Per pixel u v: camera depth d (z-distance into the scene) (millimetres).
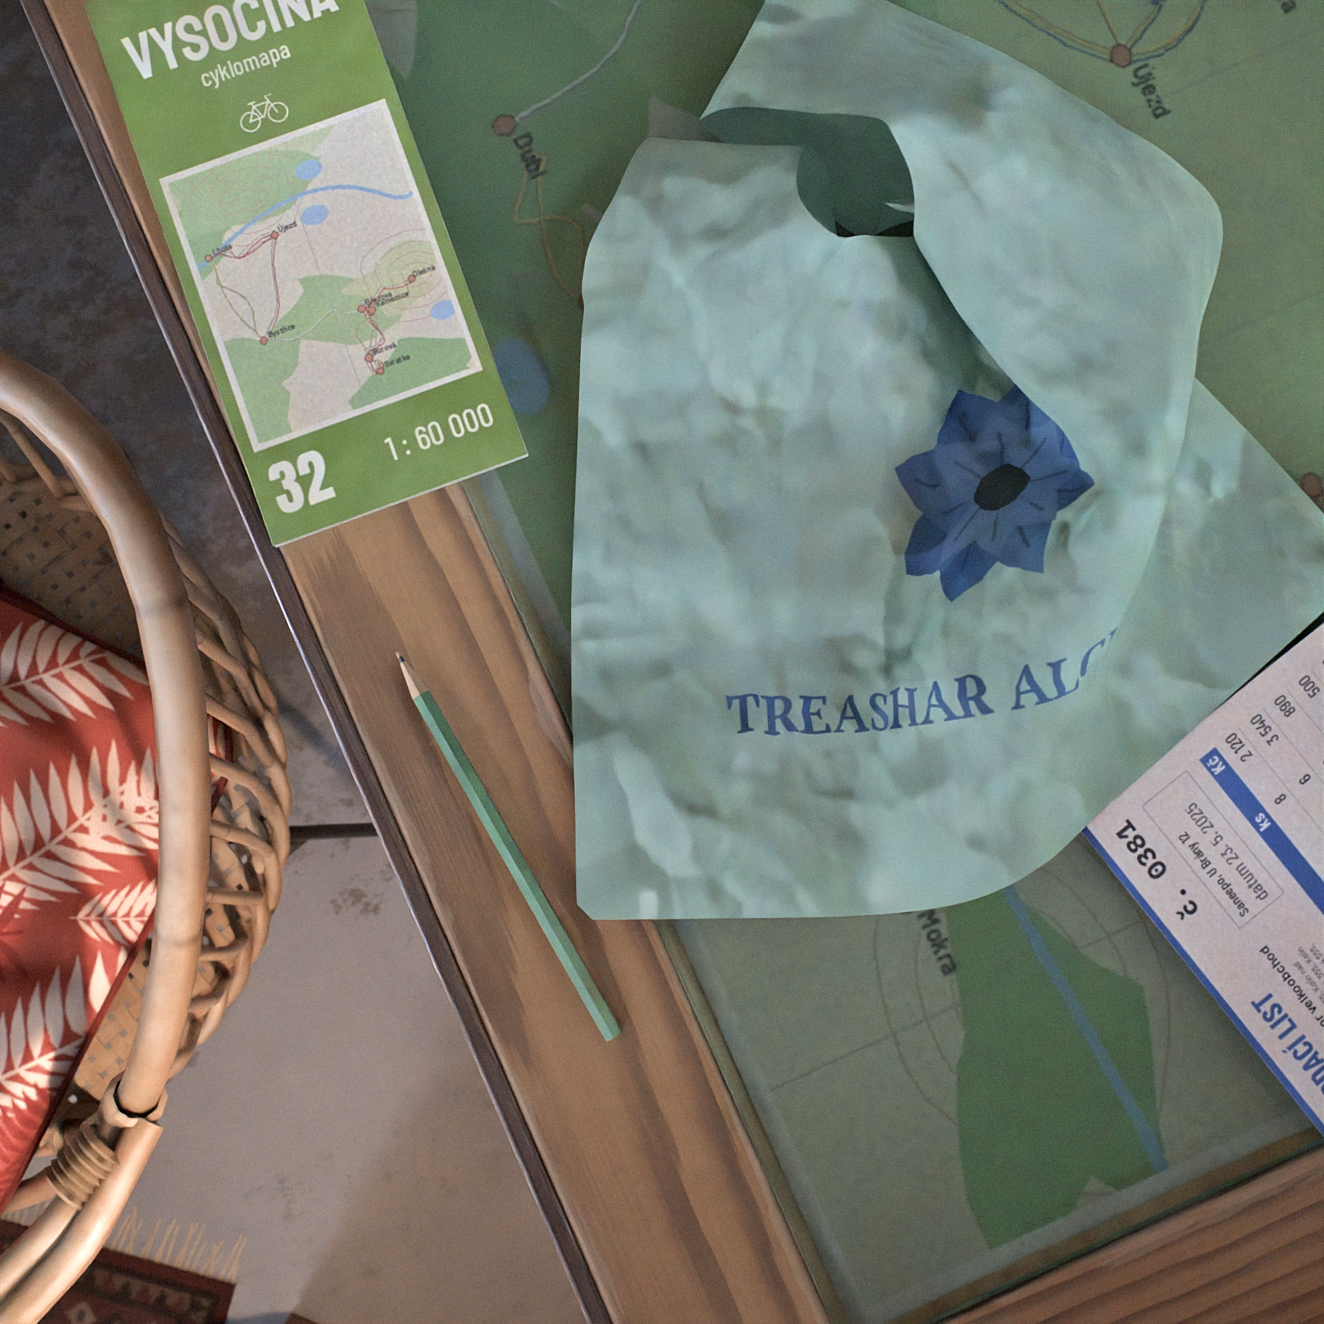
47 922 1169
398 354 699
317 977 1616
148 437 1657
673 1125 680
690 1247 677
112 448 869
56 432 866
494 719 693
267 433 697
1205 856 687
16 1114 1158
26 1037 1157
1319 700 691
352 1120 1605
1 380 874
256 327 701
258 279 702
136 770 1180
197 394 705
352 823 1521
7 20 1690
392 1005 1613
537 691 694
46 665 1189
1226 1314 674
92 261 1671
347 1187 1600
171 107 708
